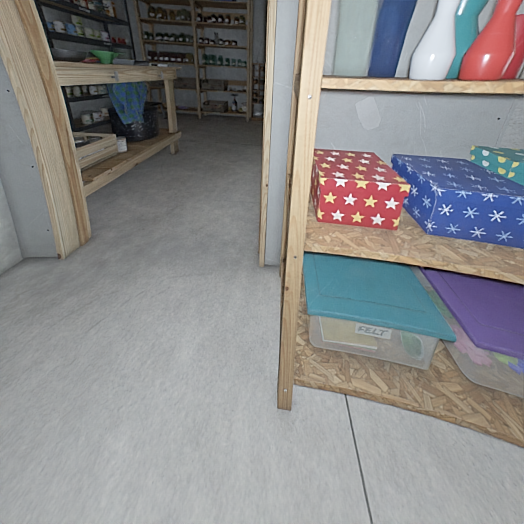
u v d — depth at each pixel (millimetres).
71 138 1019
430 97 765
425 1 691
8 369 737
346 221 572
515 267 503
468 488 592
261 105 3943
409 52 730
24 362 746
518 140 789
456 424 663
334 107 794
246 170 1919
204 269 992
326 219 574
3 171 945
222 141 2636
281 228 953
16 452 614
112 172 1377
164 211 1356
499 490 600
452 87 393
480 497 587
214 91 3562
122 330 793
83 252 1083
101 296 895
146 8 3564
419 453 615
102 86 2858
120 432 618
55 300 893
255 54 3706
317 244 506
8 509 562
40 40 884
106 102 3376
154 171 1842
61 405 664
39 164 925
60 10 2733
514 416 620
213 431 612
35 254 1053
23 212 995
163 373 698
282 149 851
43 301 893
